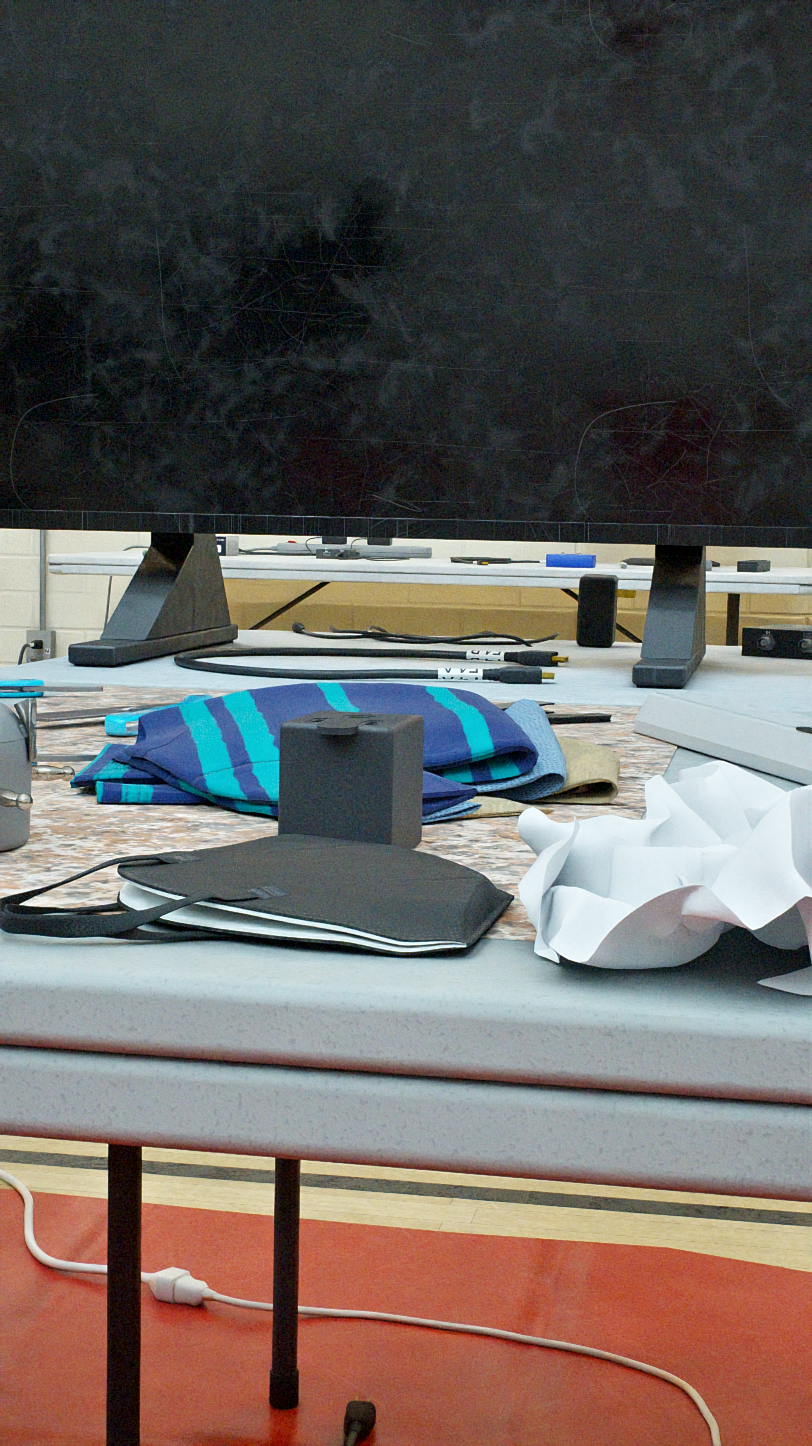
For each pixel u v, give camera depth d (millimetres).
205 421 1489
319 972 488
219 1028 480
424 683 1334
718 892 470
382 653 1564
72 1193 2469
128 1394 1405
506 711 859
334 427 1471
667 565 1495
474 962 502
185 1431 1836
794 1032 455
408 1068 473
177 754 771
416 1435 1839
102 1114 490
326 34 1443
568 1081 466
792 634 1661
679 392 1422
